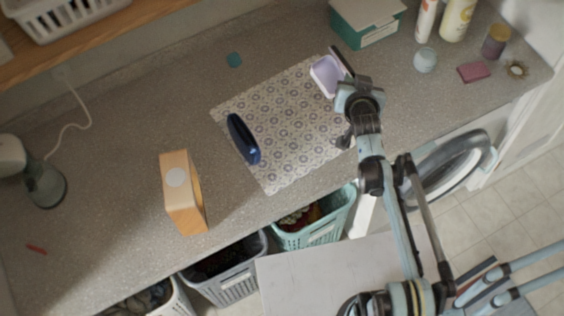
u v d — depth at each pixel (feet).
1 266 3.812
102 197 4.127
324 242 7.109
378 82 4.650
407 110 4.523
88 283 3.816
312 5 5.062
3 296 3.591
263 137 4.373
